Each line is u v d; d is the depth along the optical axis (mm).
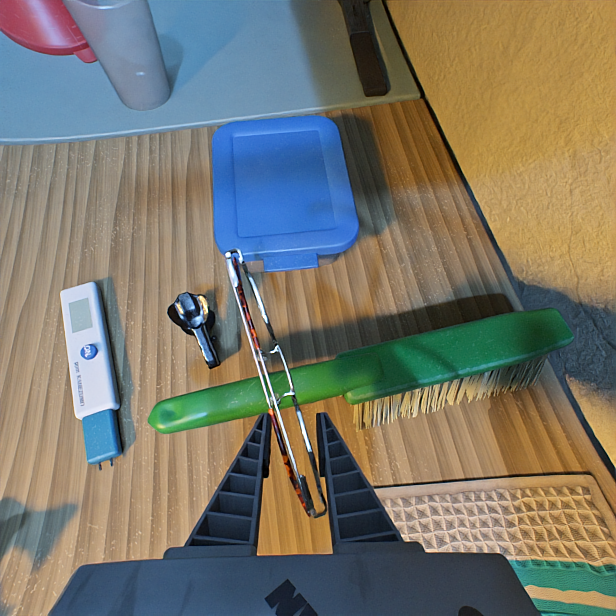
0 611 265
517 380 310
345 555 104
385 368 263
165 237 389
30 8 489
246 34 532
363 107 469
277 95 480
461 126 427
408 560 103
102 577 100
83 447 303
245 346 338
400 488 286
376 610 92
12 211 404
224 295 360
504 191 372
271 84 489
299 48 519
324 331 343
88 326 332
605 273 280
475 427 307
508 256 382
